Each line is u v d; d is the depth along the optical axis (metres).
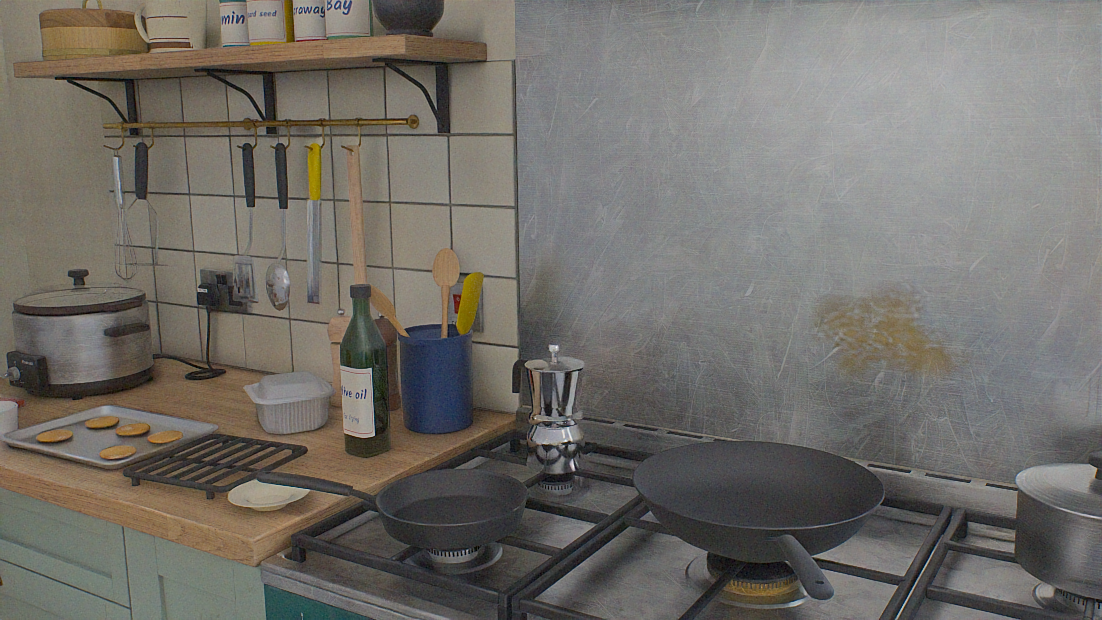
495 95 1.690
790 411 1.513
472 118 1.722
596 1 1.569
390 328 1.795
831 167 1.420
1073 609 1.141
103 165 2.294
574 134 1.629
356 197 1.809
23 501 1.581
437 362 1.649
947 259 1.358
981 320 1.348
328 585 1.206
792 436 1.518
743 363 1.540
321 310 1.990
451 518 1.310
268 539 1.284
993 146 1.305
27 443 1.606
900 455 1.436
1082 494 1.091
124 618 1.486
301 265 1.998
